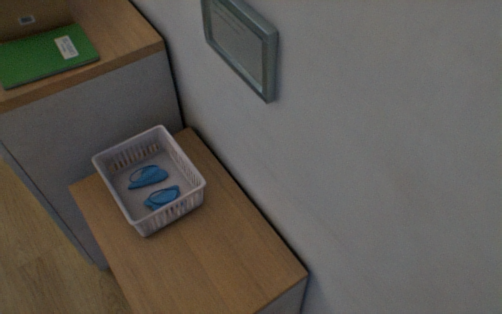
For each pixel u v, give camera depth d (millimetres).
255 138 930
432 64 436
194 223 1093
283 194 949
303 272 1015
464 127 441
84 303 1599
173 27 1035
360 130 589
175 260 1034
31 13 1066
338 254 853
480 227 491
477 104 415
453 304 608
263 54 680
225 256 1039
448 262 570
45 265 1688
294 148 790
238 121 968
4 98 971
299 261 1076
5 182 1918
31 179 1179
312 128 697
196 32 925
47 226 1787
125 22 1136
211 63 938
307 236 948
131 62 1086
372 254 733
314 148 724
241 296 982
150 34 1107
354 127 597
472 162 454
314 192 808
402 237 631
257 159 982
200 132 1282
